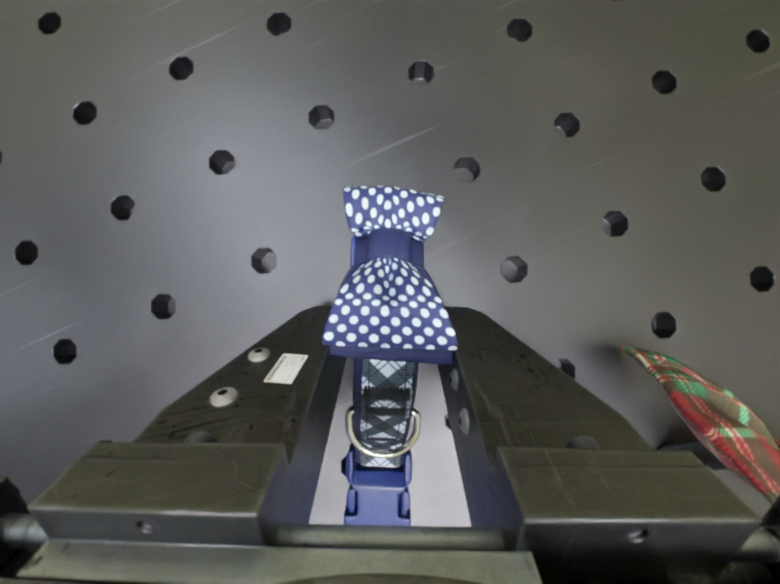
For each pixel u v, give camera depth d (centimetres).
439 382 14.7
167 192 15.2
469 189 15.1
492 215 15.0
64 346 15.6
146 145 15.3
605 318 14.8
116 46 15.5
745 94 15.1
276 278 15.0
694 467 5.2
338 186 15.1
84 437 14.9
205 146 15.3
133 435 14.8
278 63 15.4
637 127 15.1
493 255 14.9
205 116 15.4
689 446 13.4
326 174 15.2
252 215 15.1
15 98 15.5
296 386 8.1
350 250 15.0
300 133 15.3
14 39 15.6
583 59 15.2
